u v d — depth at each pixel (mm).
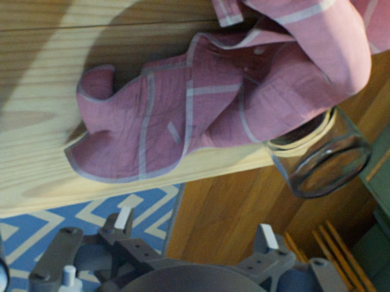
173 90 281
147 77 274
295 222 2704
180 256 2452
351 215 2969
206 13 287
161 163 295
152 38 285
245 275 210
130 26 272
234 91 292
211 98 286
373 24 295
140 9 266
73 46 268
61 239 238
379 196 2334
